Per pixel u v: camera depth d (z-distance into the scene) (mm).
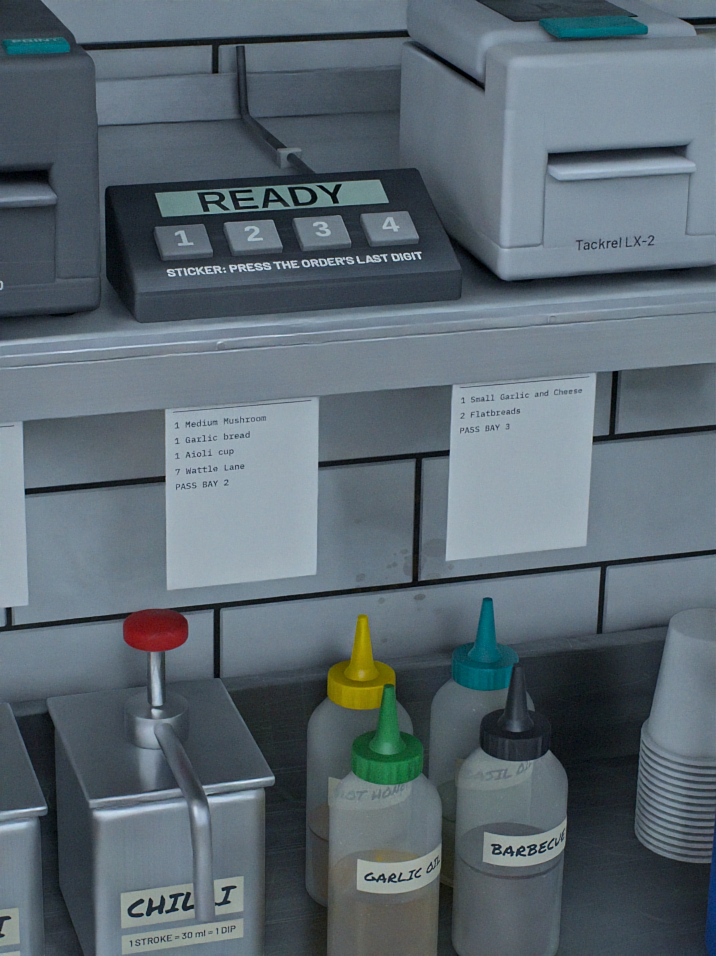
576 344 1231
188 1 1591
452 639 1828
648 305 1236
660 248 1264
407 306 1221
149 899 1538
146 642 1530
